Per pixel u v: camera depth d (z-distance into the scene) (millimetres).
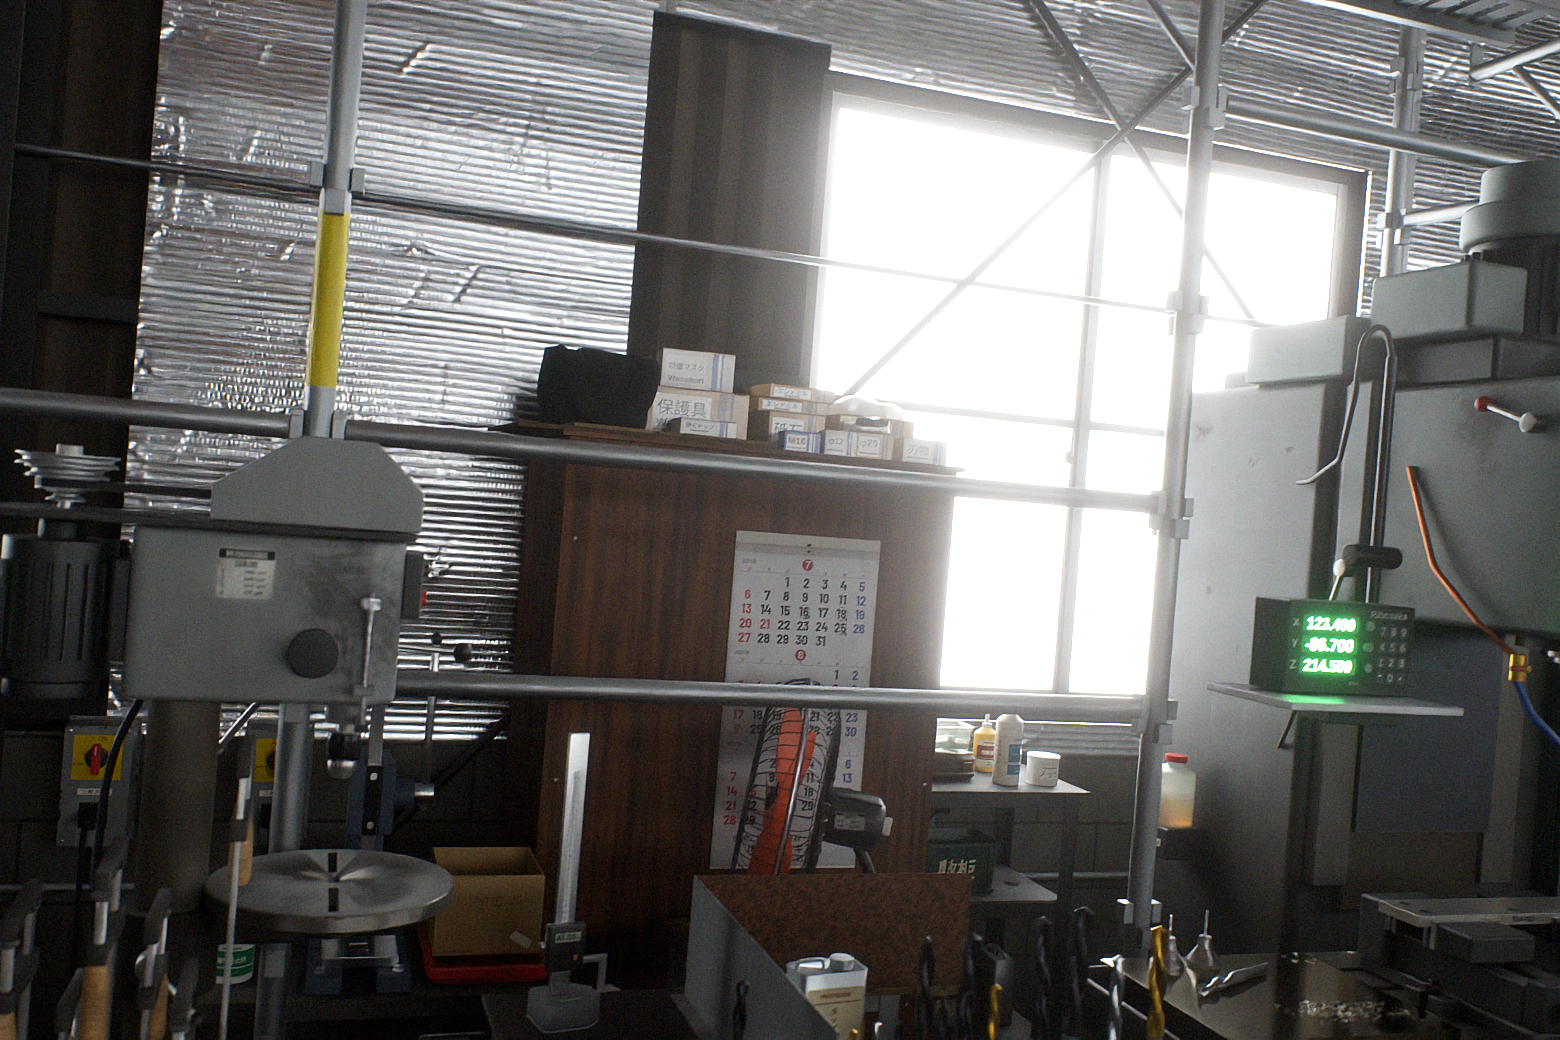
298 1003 2459
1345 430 2830
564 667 2939
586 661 2953
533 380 3517
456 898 2655
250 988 2501
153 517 1877
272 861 2141
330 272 2289
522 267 3499
